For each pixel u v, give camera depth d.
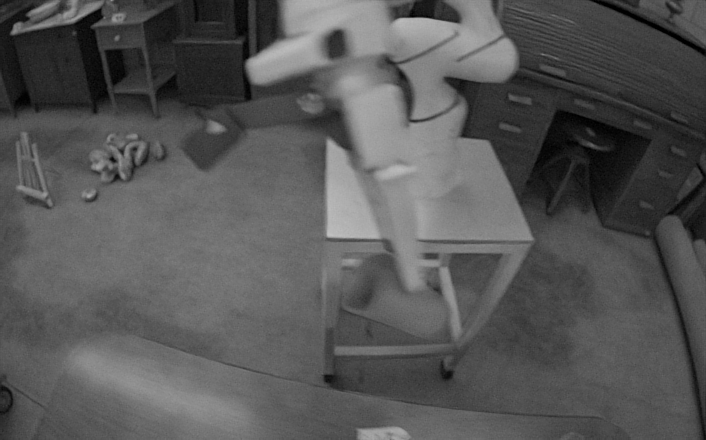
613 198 1.970
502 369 1.442
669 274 1.804
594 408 1.326
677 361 1.467
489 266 1.787
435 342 1.508
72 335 1.326
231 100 2.372
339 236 0.828
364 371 1.405
